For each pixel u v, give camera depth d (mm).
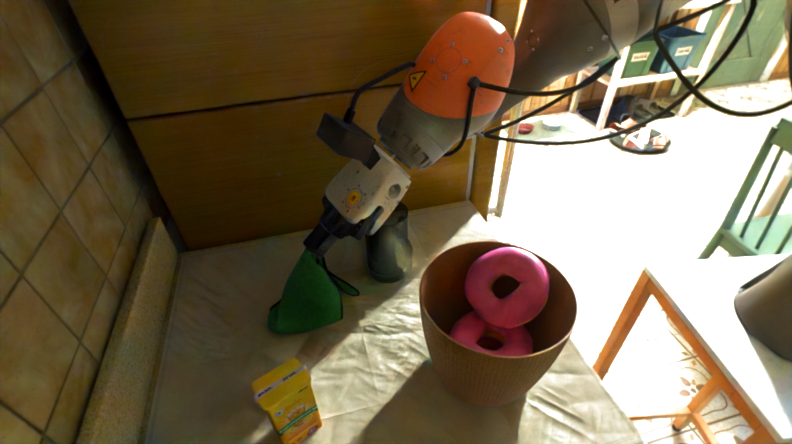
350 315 645
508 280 565
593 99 3369
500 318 491
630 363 1569
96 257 533
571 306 469
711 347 705
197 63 604
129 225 647
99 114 618
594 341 1651
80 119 561
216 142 685
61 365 427
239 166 721
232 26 586
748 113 478
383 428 506
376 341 606
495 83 512
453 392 523
